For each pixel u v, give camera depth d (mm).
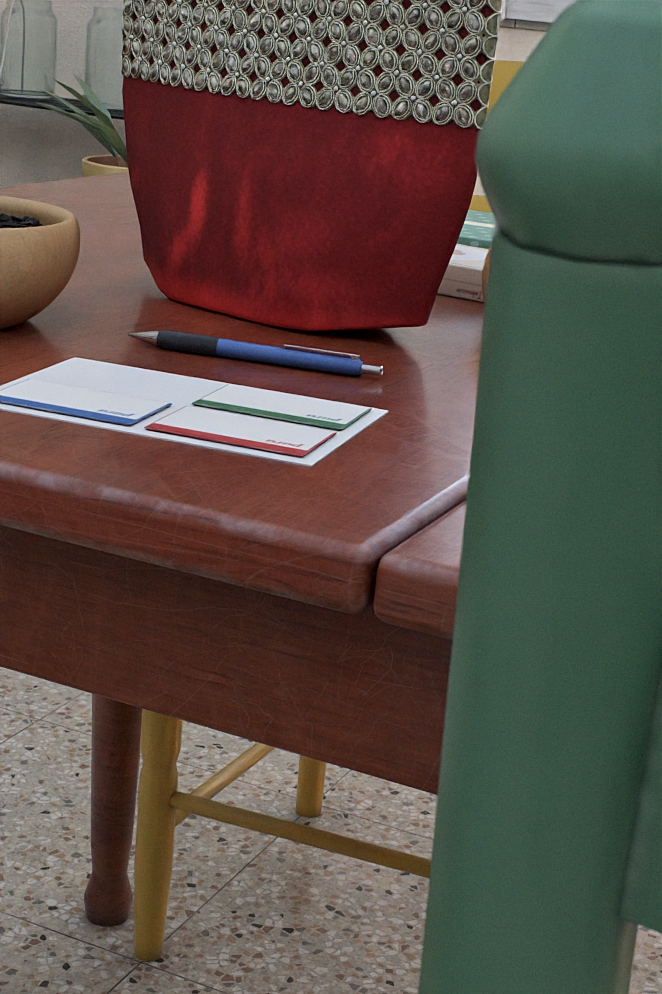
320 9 927
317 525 631
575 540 221
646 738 238
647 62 201
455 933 252
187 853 1874
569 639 227
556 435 216
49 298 901
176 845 1889
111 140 2597
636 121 200
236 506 644
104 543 657
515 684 232
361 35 917
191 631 726
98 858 1701
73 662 758
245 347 877
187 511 639
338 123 929
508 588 228
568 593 224
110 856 1696
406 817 1999
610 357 211
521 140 206
